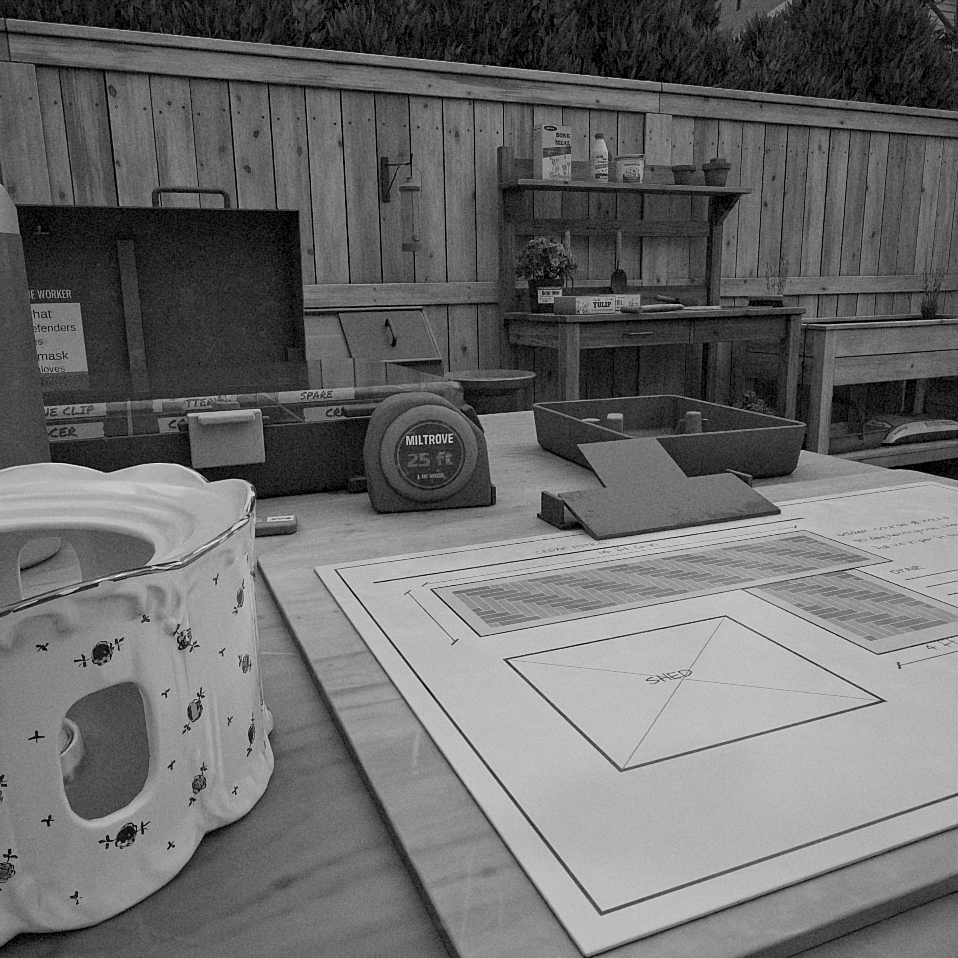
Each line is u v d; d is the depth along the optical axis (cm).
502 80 350.4
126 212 208.3
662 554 44.2
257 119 315.8
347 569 42.7
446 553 44.9
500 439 82.0
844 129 432.1
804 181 428.0
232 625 23.2
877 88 541.8
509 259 357.8
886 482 59.5
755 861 20.7
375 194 339.7
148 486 30.4
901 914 19.9
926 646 32.6
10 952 19.2
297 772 26.2
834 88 526.0
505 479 65.2
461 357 368.9
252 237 225.9
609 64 467.7
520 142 360.7
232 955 19.0
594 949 18.1
